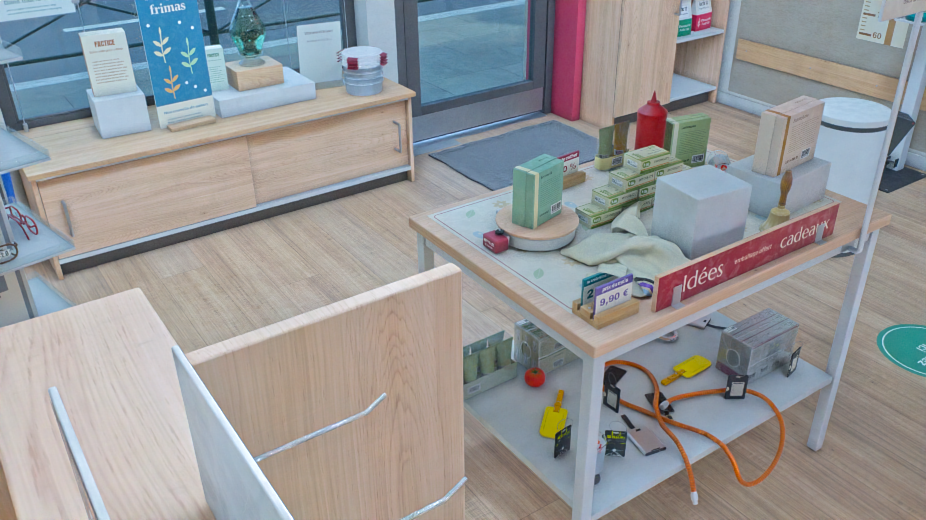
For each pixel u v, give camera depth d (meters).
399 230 3.738
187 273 3.423
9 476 0.461
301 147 3.794
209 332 3.044
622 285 1.661
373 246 3.608
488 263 1.887
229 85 3.819
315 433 0.613
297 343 0.747
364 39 4.221
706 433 2.092
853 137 3.224
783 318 2.347
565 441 2.049
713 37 5.063
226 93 3.717
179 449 0.478
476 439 2.522
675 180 1.886
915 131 4.234
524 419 2.178
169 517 0.433
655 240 1.868
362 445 0.847
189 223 3.609
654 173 2.080
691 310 1.737
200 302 3.225
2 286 1.685
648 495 2.313
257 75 3.752
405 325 0.813
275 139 3.704
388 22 4.211
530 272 1.849
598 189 2.059
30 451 0.478
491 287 1.898
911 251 3.512
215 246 3.626
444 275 0.817
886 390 2.704
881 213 2.085
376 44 4.222
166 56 3.437
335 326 0.764
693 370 2.343
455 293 0.834
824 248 1.955
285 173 3.801
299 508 0.832
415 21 4.302
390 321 0.800
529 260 1.896
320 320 0.752
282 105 3.805
